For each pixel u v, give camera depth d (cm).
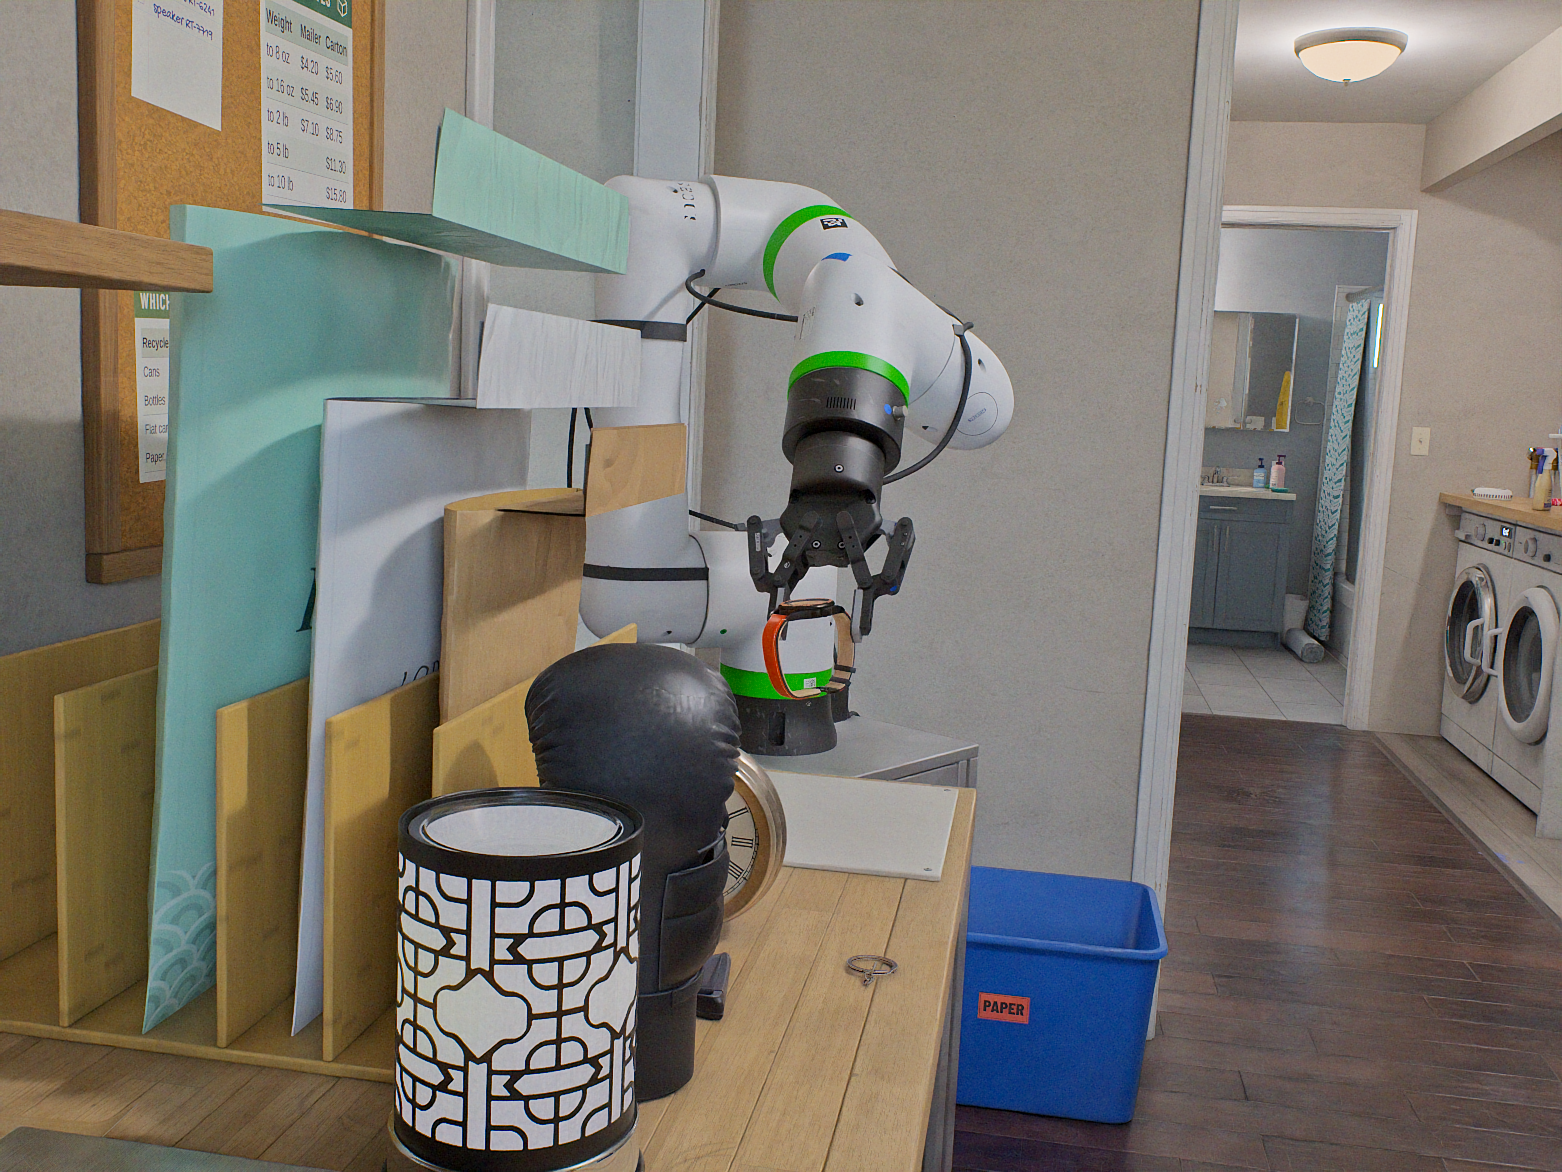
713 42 284.8
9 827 91.4
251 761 82.0
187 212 78.1
